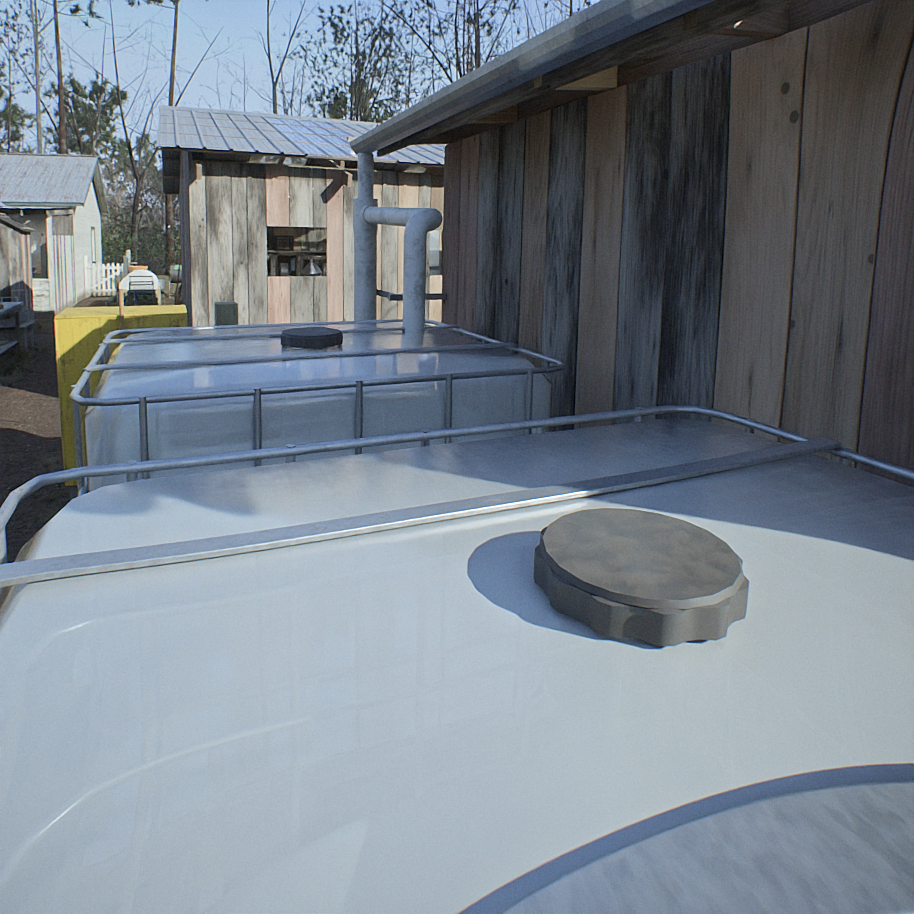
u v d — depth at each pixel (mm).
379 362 1569
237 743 369
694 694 412
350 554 608
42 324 12730
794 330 1242
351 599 530
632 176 1687
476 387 1498
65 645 458
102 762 362
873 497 748
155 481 787
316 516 692
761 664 443
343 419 1371
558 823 324
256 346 1778
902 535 657
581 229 1904
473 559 599
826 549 613
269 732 378
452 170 2755
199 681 422
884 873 332
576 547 542
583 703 403
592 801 335
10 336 9415
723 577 487
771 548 614
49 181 17271
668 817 334
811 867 322
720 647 460
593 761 358
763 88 1285
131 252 34422
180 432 1249
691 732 382
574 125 1918
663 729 382
